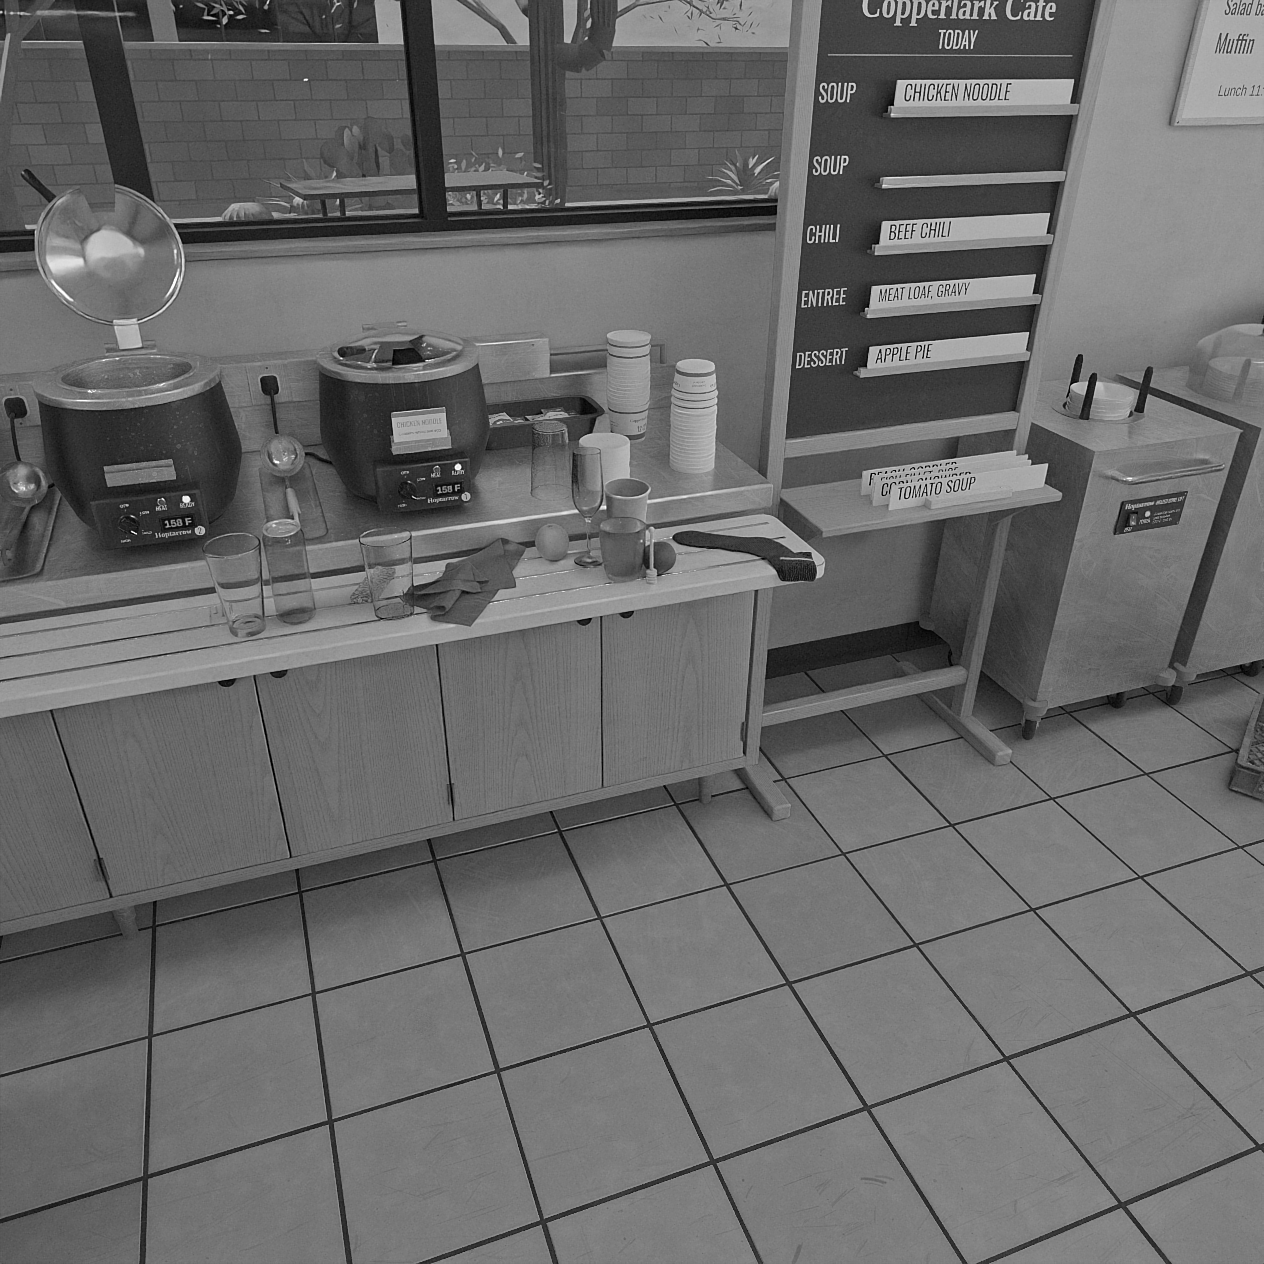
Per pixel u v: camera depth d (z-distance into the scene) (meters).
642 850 2.531
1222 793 2.745
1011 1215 1.757
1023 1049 2.046
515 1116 1.908
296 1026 2.076
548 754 2.340
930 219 2.177
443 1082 1.968
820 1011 2.120
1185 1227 1.743
